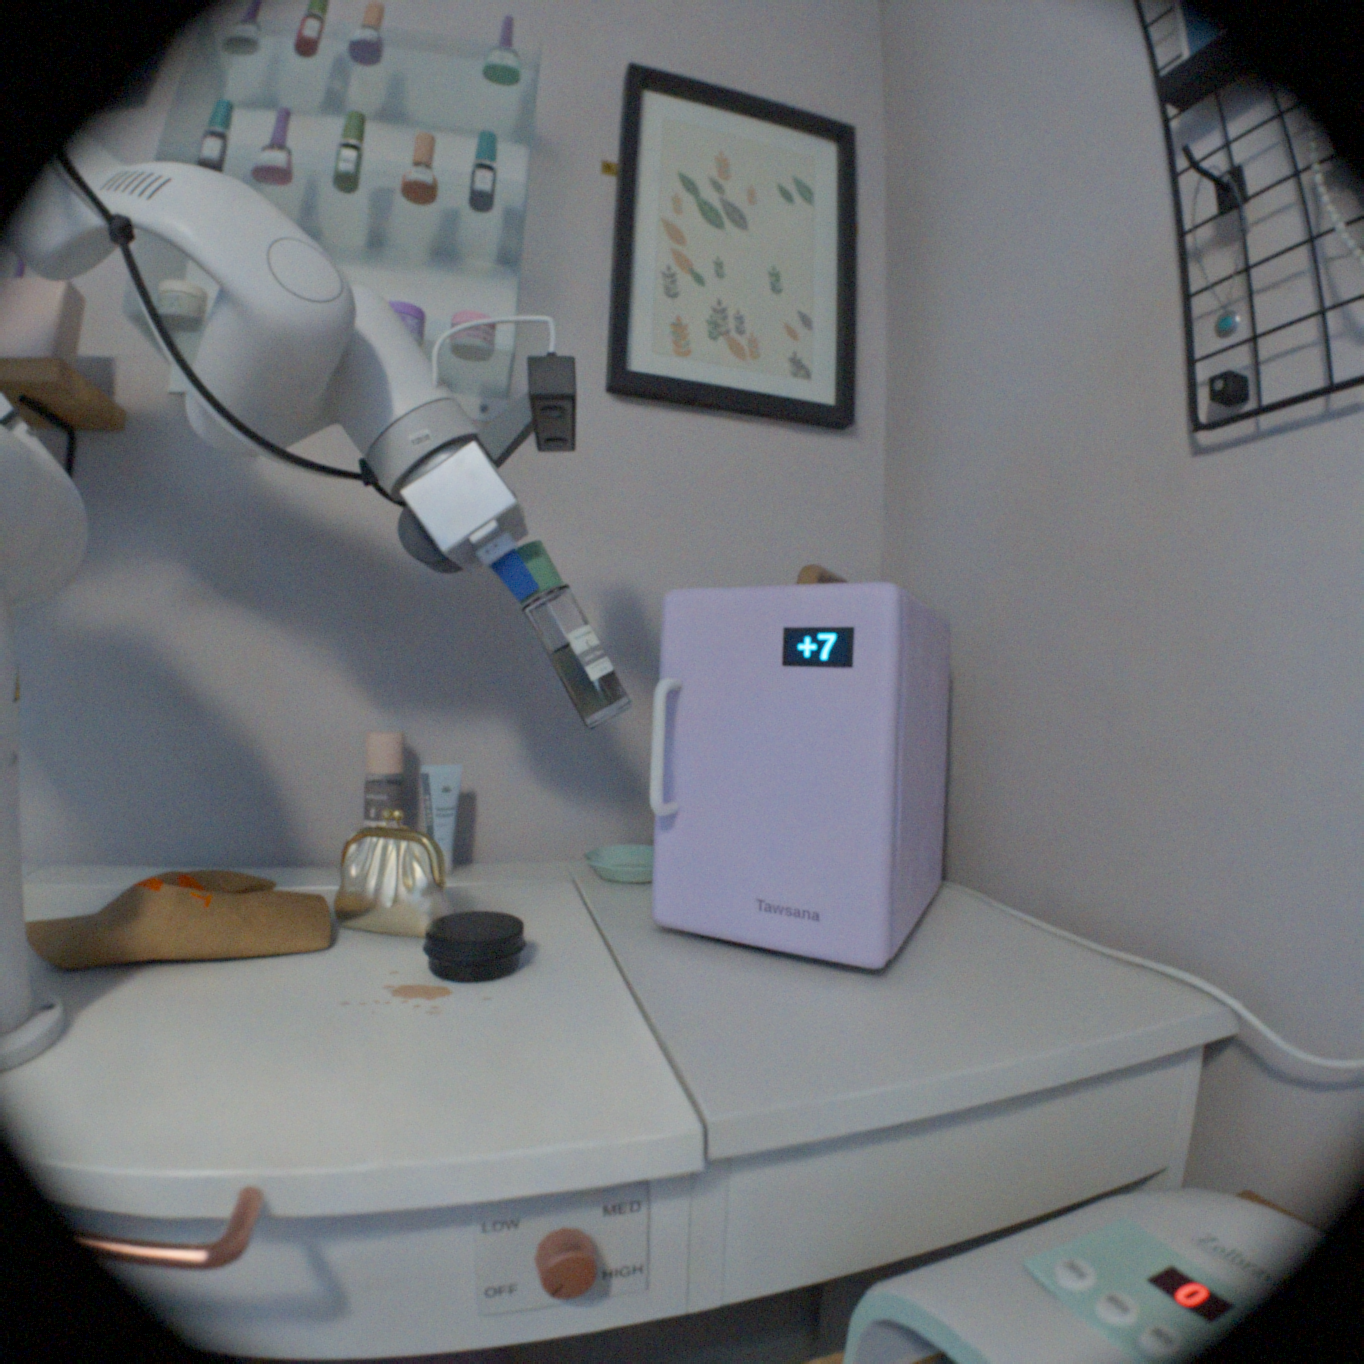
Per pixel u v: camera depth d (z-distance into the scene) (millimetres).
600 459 795
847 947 470
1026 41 639
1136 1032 392
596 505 794
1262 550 447
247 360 372
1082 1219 290
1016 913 612
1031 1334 214
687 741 527
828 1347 834
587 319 789
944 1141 371
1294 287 414
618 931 552
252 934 448
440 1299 290
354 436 463
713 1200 330
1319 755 407
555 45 771
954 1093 351
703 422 832
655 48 809
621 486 802
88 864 638
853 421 859
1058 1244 269
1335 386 378
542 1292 302
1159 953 510
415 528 461
